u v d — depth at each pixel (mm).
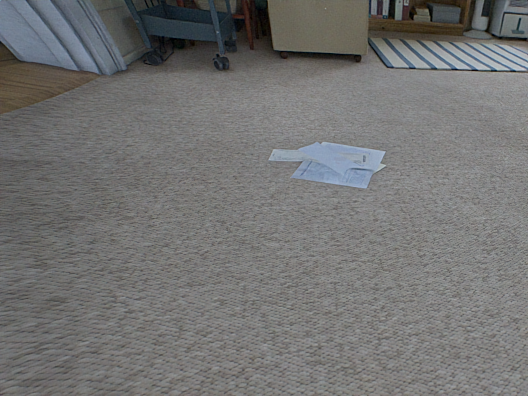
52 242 722
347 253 767
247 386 520
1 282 650
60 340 568
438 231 860
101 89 1349
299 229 816
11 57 1439
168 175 943
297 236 796
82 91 1310
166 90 1427
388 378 550
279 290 668
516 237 872
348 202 923
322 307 646
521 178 1122
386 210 910
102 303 616
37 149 979
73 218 779
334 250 770
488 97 1784
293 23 1873
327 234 811
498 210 961
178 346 561
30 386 524
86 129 1095
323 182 990
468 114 1556
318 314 633
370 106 1517
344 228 835
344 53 2012
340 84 1720
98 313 601
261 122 1273
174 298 632
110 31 1545
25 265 678
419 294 693
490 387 555
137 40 1722
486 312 673
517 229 899
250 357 556
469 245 829
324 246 778
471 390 548
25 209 793
